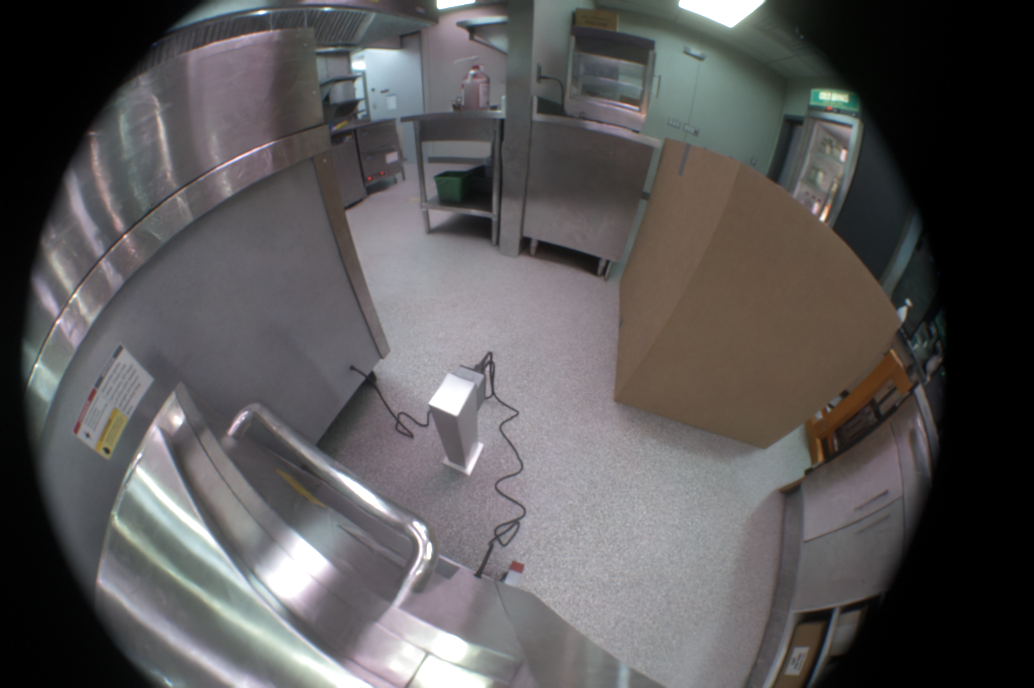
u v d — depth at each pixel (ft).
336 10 2.381
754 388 2.112
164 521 0.340
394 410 3.212
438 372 3.568
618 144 2.937
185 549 0.319
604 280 4.973
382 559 0.750
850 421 1.665
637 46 1.769
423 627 0.381
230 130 0.610
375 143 7.202
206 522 0.398
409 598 0.498
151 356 0.703
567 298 4.557
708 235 1.467
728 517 2.190
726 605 1.480
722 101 4.143
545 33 2.062
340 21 3.020
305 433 2.117
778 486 2.257
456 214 6.889
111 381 0.448
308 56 0.644
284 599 0.367
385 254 5.527
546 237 4.811
